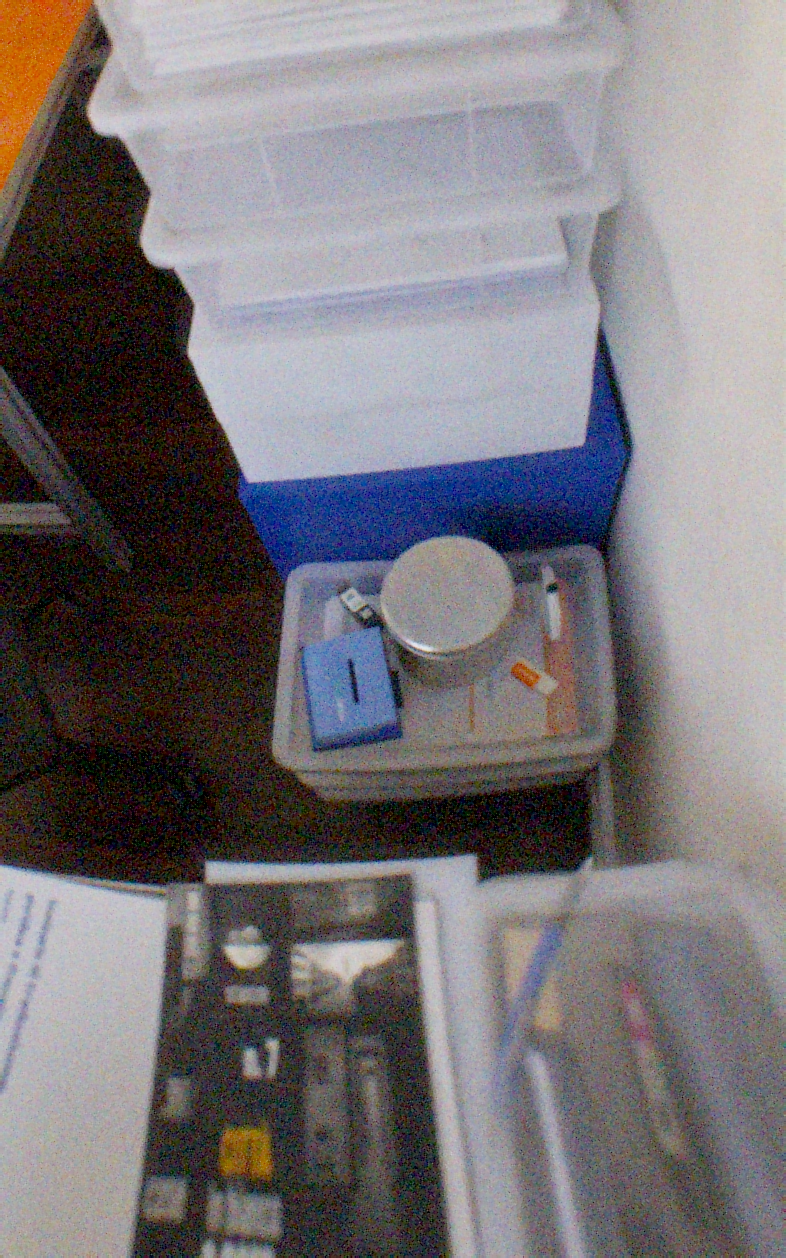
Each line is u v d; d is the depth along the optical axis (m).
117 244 2.367
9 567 1.608
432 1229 0.333
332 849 1.074
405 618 0.762
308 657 0.829
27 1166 0.398
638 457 0.827
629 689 0.852
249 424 0.817
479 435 0.828
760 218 0.452
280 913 0.450
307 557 0.983
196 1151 0.380
